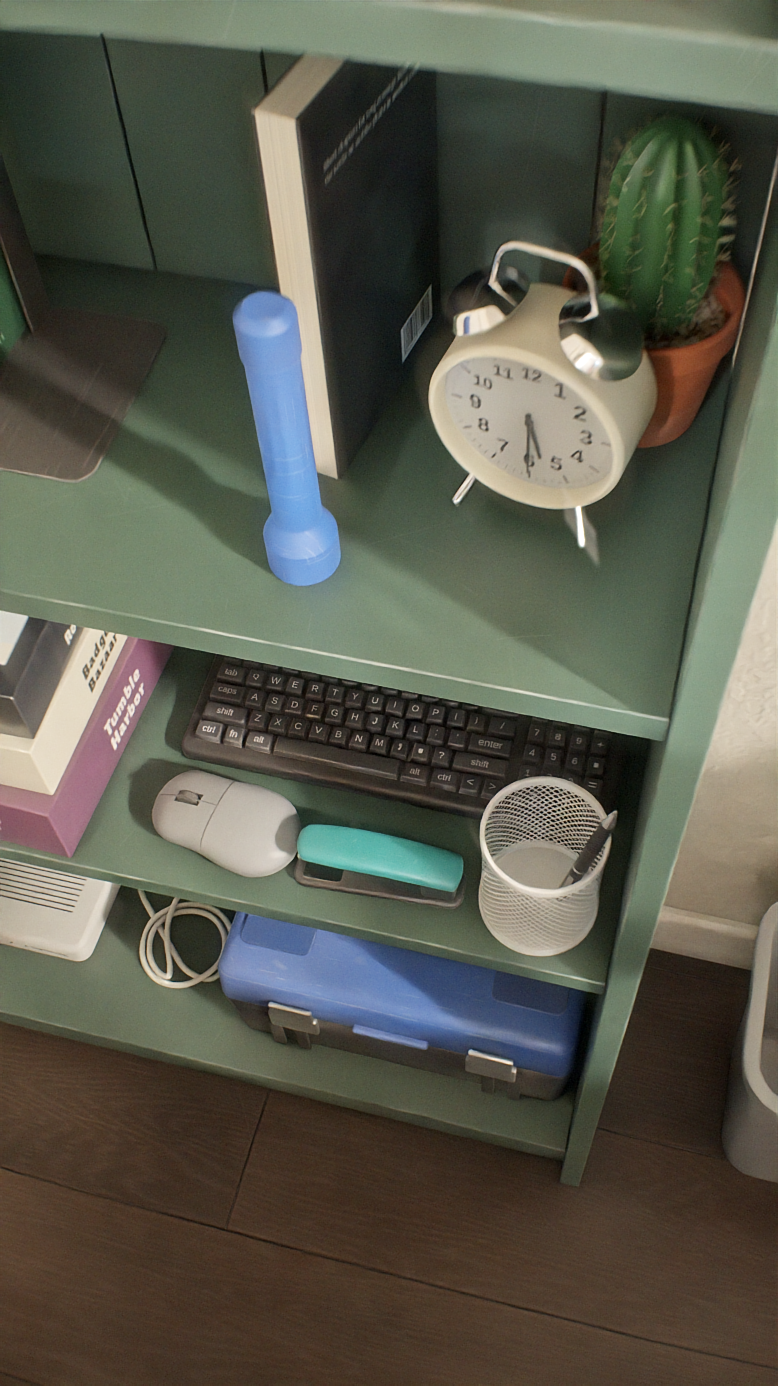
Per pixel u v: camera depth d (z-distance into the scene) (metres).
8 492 0.666
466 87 0.618
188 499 0.661
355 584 0.628
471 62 0.349
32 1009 1.276
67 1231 1.245
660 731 0.588
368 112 0.554
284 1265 1.224
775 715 1.011
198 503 0.659
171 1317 1.200
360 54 0.355
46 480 0.670
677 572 0.627
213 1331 1.192
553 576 0.627
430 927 0.872
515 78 0.608
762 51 0.326
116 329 0.731
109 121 0.684
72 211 0.741
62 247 0.765
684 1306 1.194
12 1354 1.182
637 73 0.340
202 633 0.617
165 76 0.653
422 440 0.680
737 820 1.154
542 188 0.653
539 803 0.849
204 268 0.752
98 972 1.296
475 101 0.623
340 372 0.619
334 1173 1.270
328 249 0.563
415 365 0.711
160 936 1.315
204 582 0.630
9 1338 1.190
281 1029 1.211
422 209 0.648
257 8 0.350
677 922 1.327
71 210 0.740
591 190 0.647
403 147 0.601
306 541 0.607
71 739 0.875
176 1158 1.281
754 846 1.184
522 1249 1.226
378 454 0.675
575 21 0.332
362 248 0.596
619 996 0.840
